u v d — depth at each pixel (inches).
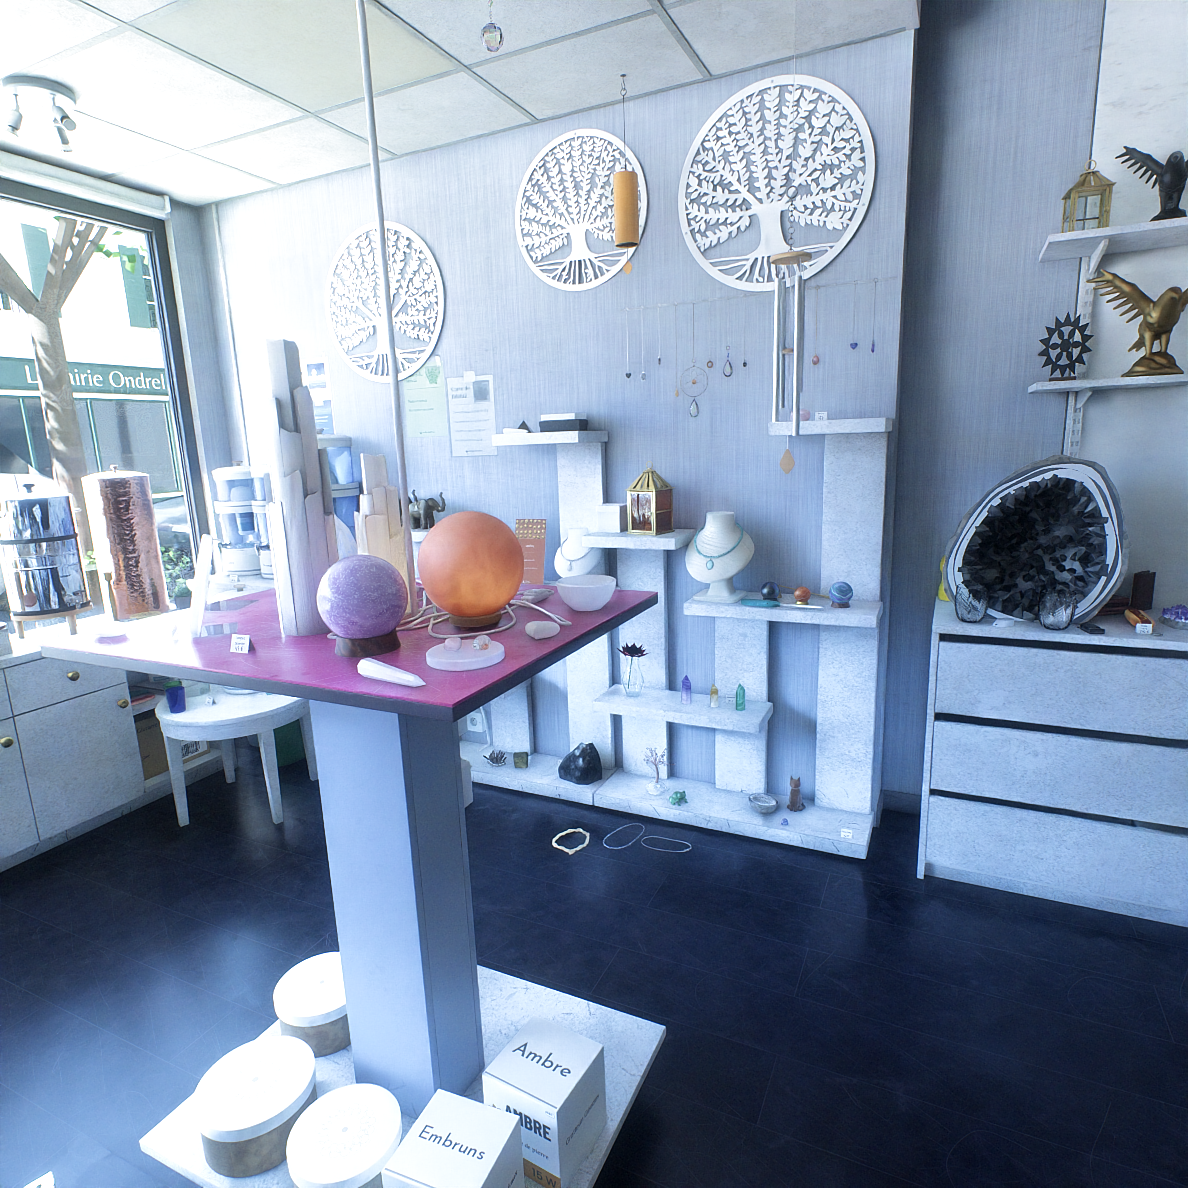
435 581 41.60
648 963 74.34
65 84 84.22
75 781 101.04
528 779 110.67
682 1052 63.44
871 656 92.53
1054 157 80.58
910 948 75.12
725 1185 52.05
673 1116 57.48
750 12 74.84
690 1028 65.98
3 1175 54.70
